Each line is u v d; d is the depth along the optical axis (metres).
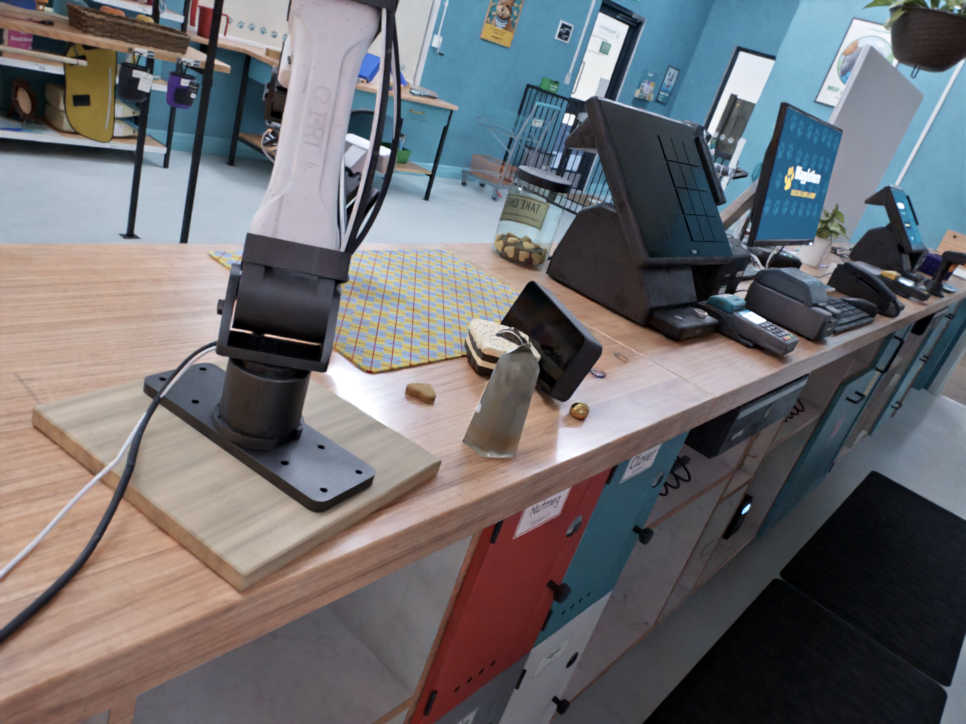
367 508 0.555
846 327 1.723
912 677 2.170
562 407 0.853
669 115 9.900
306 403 0.654
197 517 0.482
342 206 0.616
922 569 2.811
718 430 1.215
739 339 1.340
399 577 0.884
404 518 0.574
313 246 0.530
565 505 0.915
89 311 0.717
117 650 0.395
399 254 1.188
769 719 1.834
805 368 1.428
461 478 0.651
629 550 1.257
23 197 3.441
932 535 3.116
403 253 1.200
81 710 0.393
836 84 5.526
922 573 2.782
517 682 1.138
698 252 1.275
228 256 0.952
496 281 1.218
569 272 1.312
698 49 9.549
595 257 1.273
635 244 1.135
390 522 0.564
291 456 0.557
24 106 4.041
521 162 7.988
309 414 0.639
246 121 5.341
